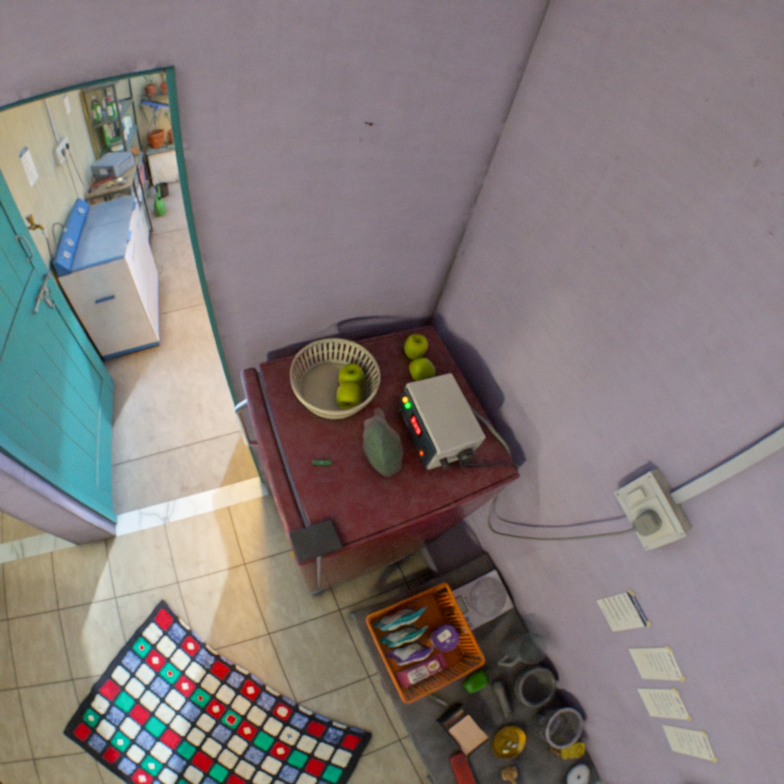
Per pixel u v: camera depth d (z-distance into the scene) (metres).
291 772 1.243
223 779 1.144
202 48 0.401
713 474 0.507
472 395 1.071
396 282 1.086
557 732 0.947
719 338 0.470
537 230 0.778
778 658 0.377
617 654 0.781
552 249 0.756
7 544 1.463
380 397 1.010
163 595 1.622
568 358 0.801
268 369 0.991
